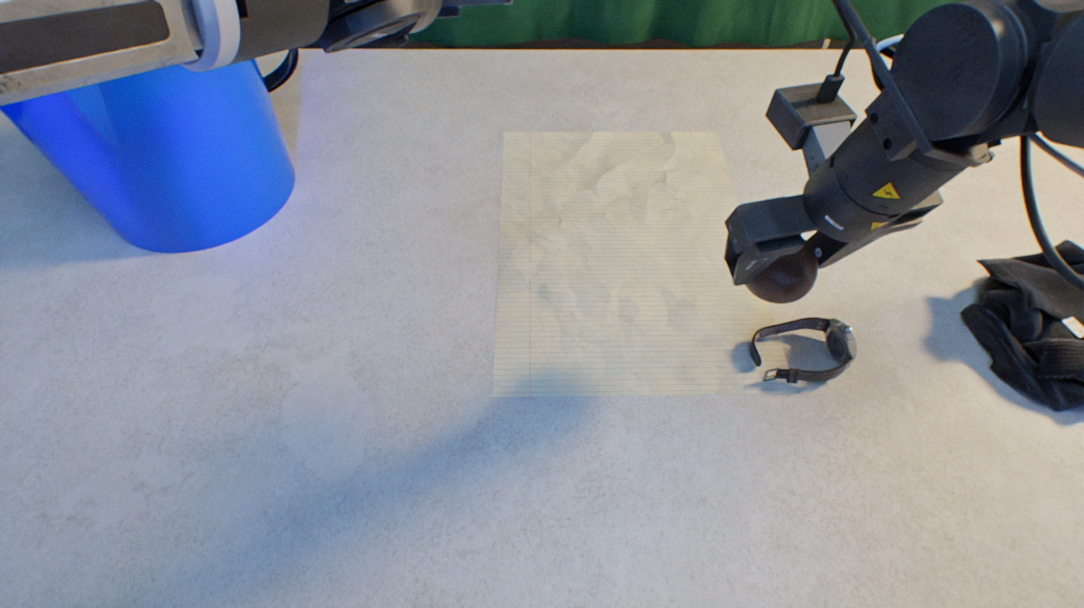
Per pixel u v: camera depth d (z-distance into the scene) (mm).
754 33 947
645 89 878
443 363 584
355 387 566
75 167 563
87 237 677
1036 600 463
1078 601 463
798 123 387
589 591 460
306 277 647
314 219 701
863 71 918
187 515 490
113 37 199
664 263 669
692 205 728
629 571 470
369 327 608
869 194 337
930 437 545
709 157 785
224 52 231
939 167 303
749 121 835
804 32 952
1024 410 564
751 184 754
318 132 802
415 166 763
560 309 627
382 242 681
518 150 786
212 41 225
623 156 783
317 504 498
